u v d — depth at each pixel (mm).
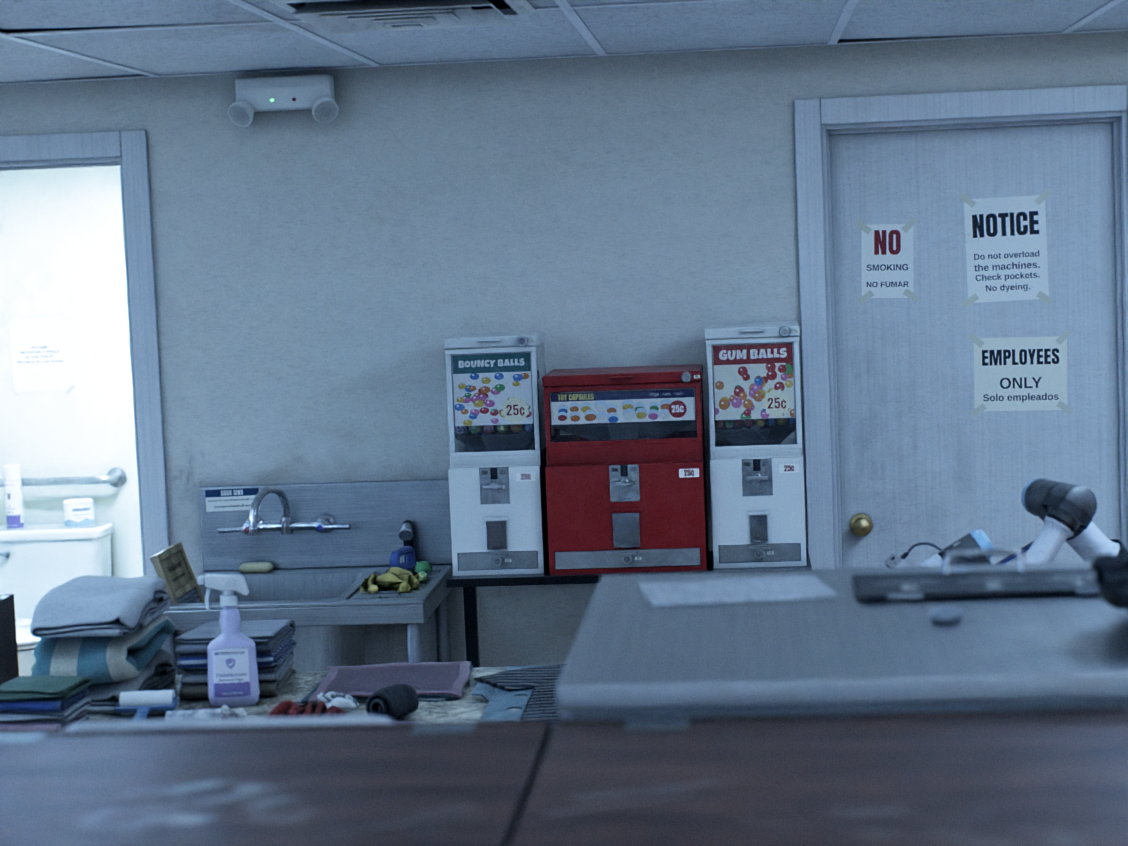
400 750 1974
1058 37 5625
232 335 5867
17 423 8148
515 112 5754
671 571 5400
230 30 4709
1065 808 1689
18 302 8107
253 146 5818
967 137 5744
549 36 5133
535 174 5764
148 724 2157
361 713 4109
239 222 5839
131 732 2100
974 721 1996
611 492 5394
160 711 4152
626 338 5783
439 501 5821
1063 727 1958
